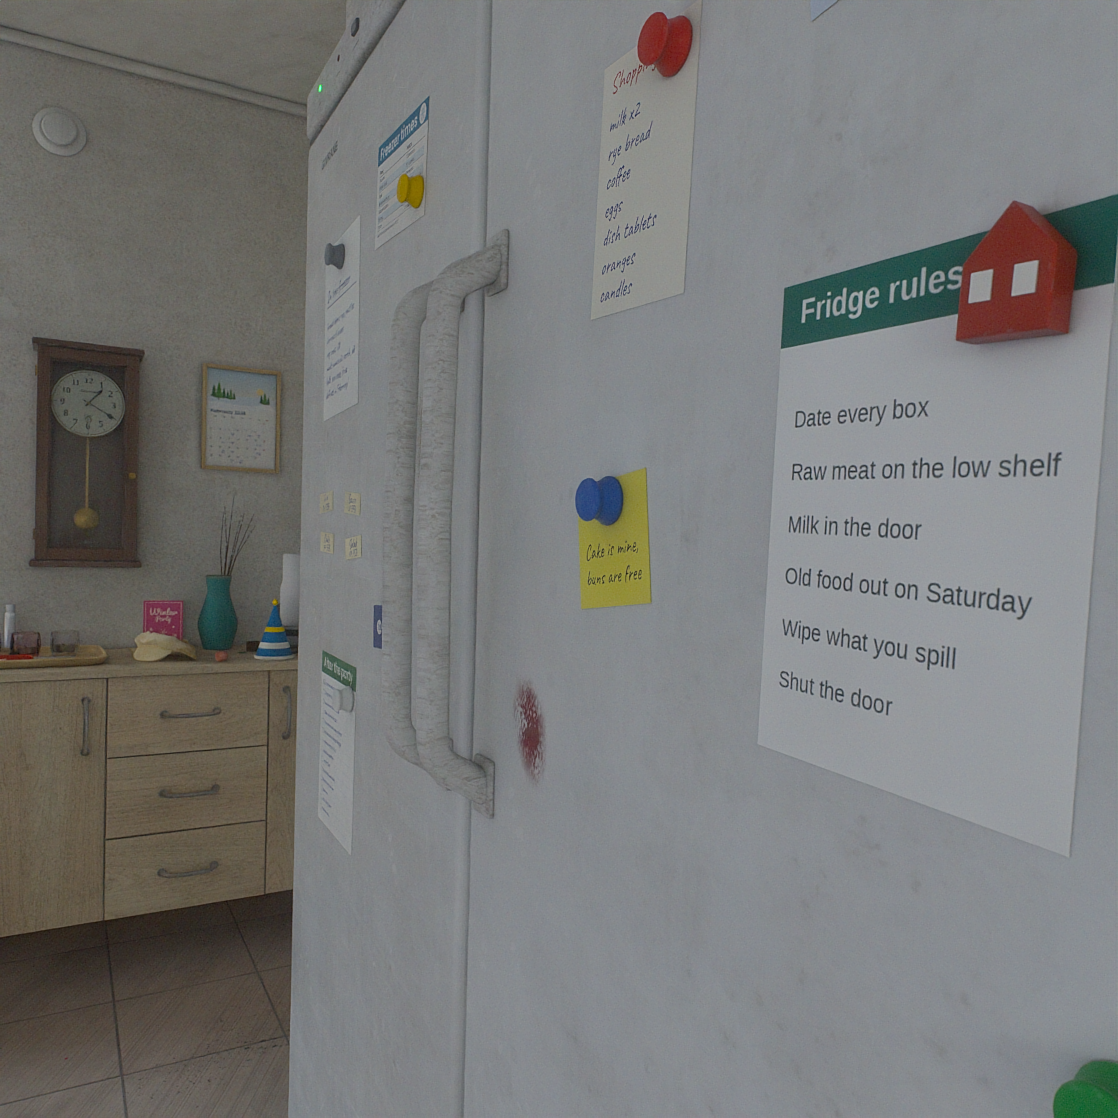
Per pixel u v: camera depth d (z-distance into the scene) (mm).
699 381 459
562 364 586
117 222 2584
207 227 2703
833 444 378
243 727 2400
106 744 2257
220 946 2475
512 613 646
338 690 990
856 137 370
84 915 2229
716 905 442
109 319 2583
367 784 944
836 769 374
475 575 722
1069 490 289
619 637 522
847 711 369
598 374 546
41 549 2414
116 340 2594
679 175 475
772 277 413
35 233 2486
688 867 462
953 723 325
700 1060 451
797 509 396
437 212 787
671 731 476
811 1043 385
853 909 366
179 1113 1762
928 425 336
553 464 595
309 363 1191
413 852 819
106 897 2252
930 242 337
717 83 449
